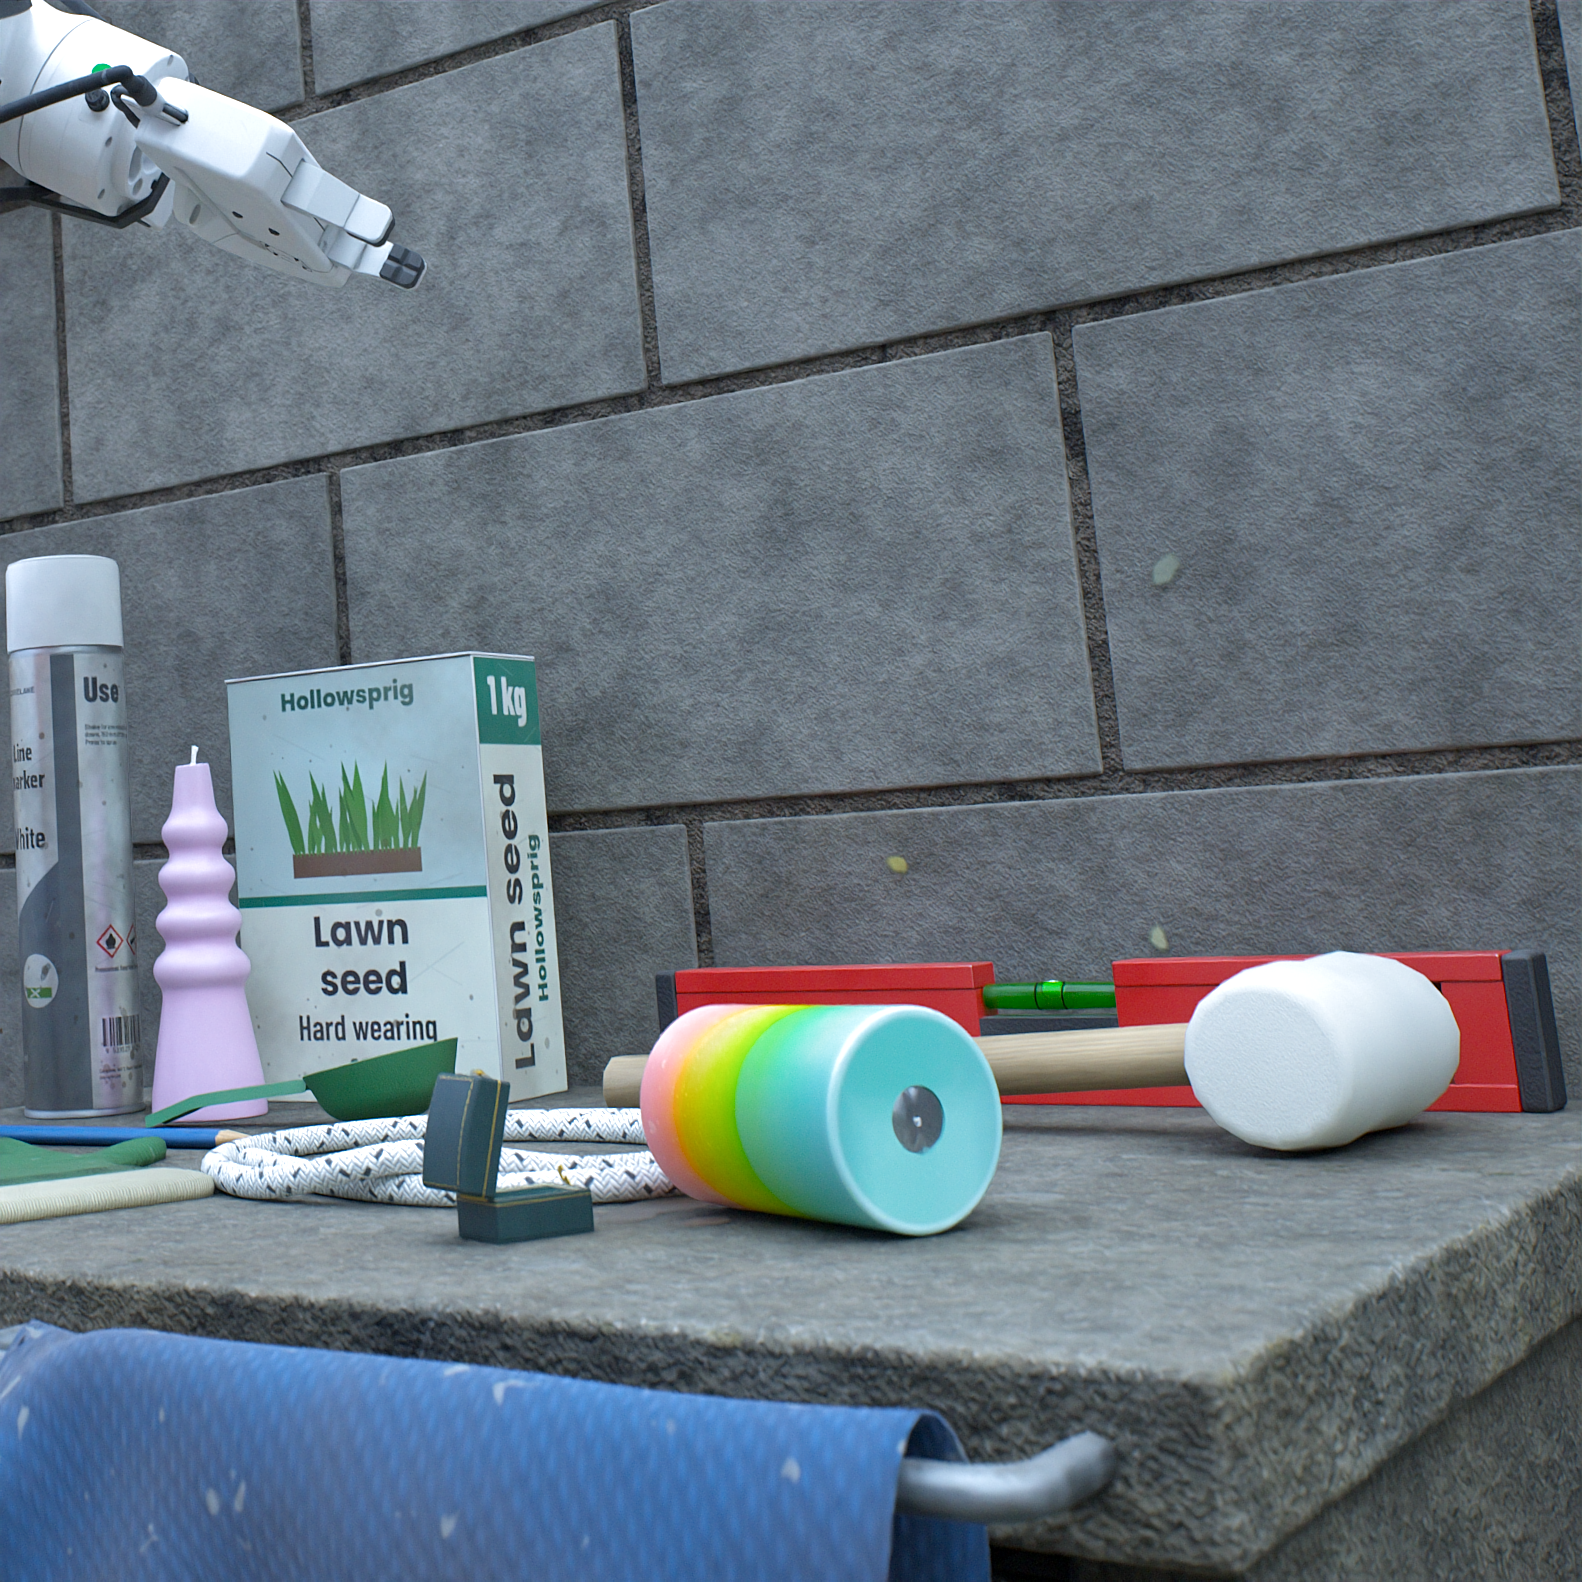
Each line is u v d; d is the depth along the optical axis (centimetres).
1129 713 110.4
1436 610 102.3
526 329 134.7
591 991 127.8
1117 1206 75.7
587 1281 67.6
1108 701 111.4
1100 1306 59.9
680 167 129.0
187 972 120.7
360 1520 59.3
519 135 136.3
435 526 137.5
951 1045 73.4
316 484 143.6
